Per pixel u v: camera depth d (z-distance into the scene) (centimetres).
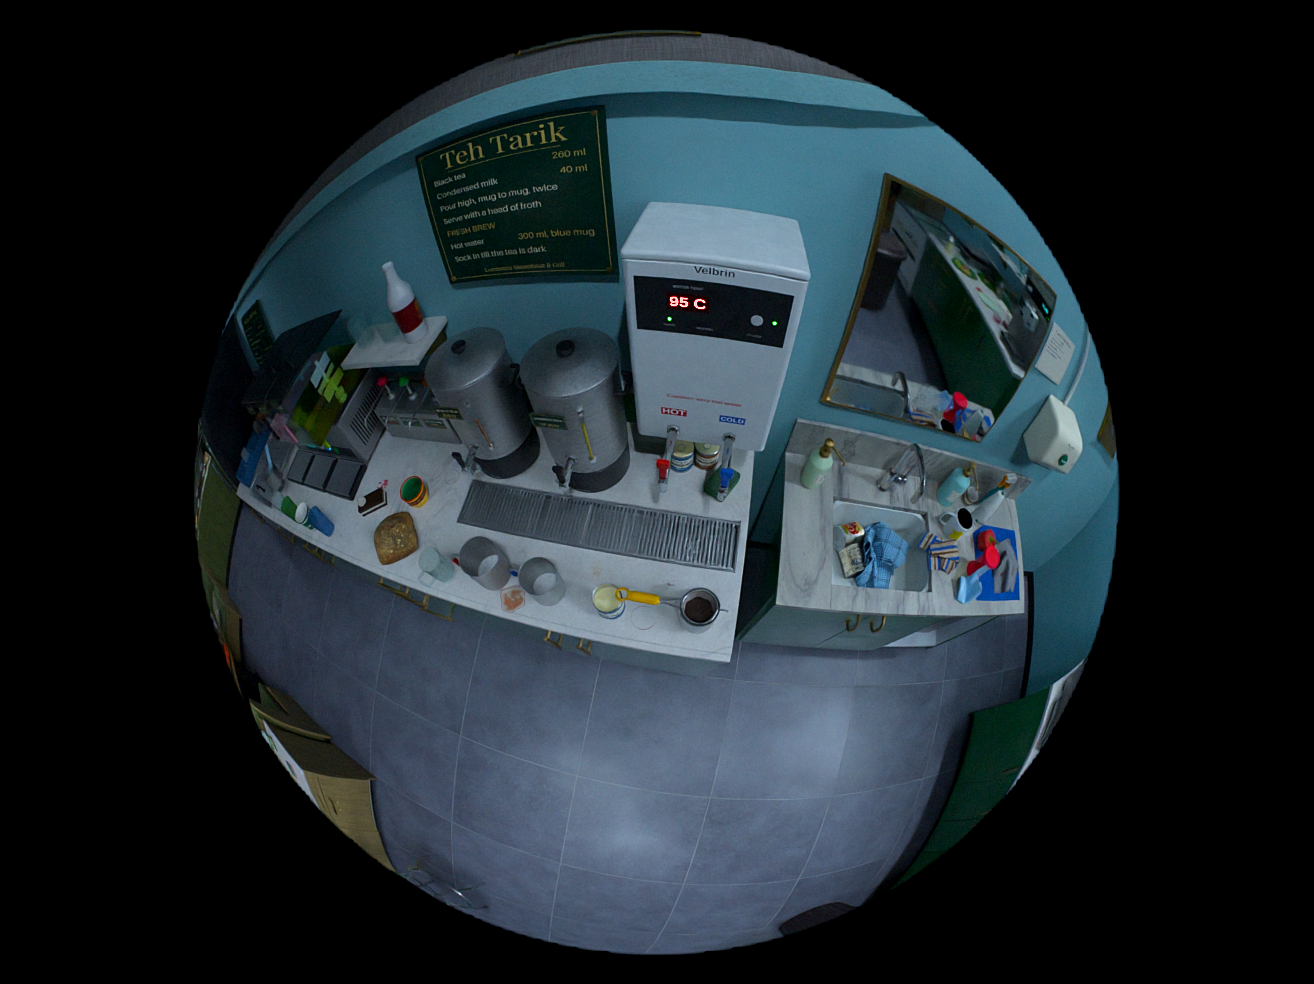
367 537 117.6
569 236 77.3
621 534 117.3
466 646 185.3
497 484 125.6
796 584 113.0
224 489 187.6
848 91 27.3
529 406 135.9
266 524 217.8
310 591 194.1
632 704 173.4
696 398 87.1
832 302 82.8
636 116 50.0
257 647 163.8
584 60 33.0
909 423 109.6
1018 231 36.1
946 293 65.9
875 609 107.8
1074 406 68.2
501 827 137.3
